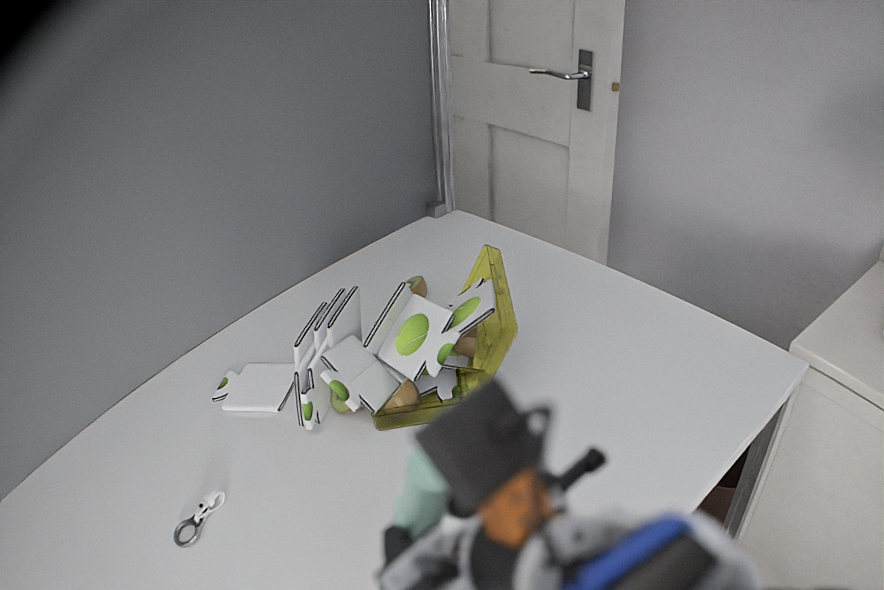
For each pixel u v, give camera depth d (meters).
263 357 0.913
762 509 1.267
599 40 1.094
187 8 0.561
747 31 1.065
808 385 1.012
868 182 1.125
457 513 0.404
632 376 0.894
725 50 1.133
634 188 1.568
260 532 0.708
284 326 0.964
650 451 0.804
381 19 0.827
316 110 0.859
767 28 1.031
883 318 1.057
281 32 0.709
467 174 1.654
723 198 1.408
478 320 0.779
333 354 0.761
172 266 0.817
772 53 1.067
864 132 1.055
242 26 0.652
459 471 0.264
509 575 0.290
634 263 1.737
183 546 0.685
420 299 0.827
